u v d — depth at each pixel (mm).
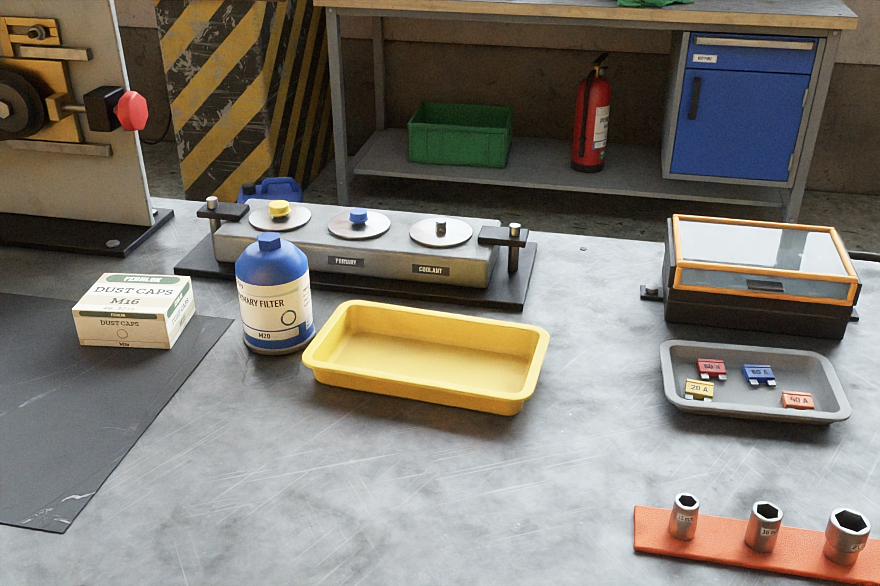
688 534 714
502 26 3577
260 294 929
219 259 1146
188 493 776
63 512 752
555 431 855
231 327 1026
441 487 783
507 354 969
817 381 919
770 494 776
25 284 1119
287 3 3231
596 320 1043
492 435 849
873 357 973
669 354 938
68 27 1114
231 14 2983
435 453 825
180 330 1008
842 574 687
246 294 938
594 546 720
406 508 759
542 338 942
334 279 1108
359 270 1108
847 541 678
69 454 820
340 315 985
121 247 1188
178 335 1002
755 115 2861
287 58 3288
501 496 773
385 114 3788
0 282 1124
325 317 1047
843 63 3377
